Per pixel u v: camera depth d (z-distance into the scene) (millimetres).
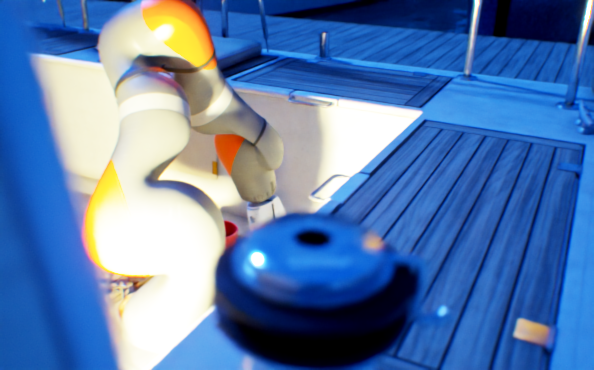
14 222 176
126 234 1006
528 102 1632
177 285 1079
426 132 1387
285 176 1804
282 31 6778
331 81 1812
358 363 342
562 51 5954
